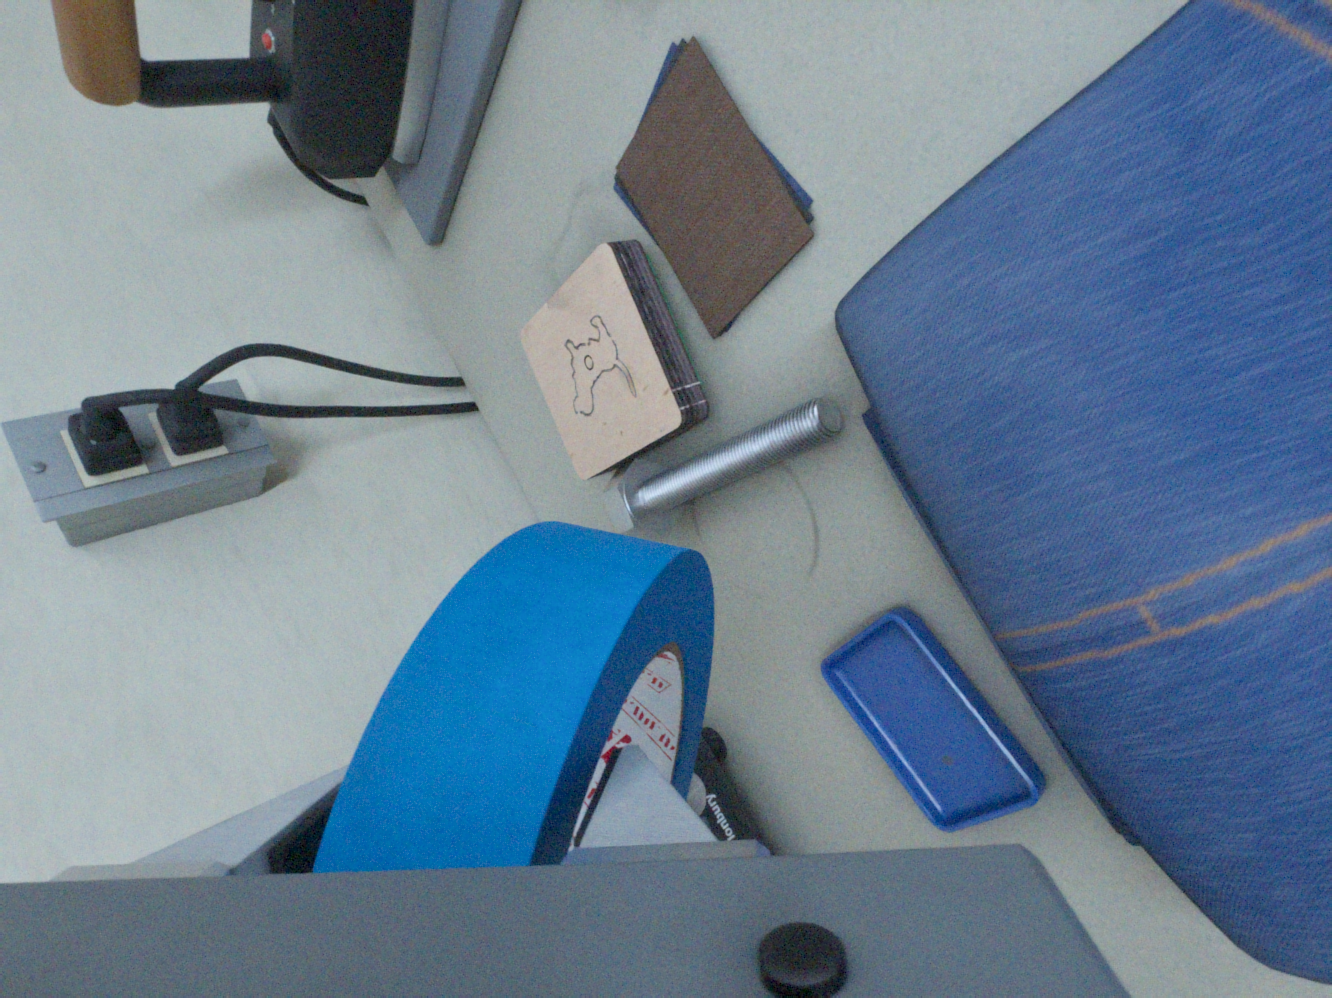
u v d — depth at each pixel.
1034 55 0.203
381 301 0.545
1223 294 0.159
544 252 0.403
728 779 0.441
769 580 0.356
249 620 0.418
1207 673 0.175
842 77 0.246
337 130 0.408
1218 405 0.163
